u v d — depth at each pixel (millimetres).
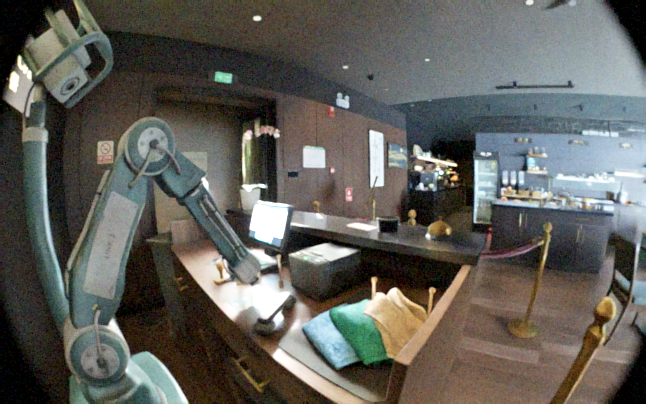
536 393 729
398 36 2116
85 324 189
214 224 440
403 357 243
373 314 424
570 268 2066
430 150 7175
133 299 1663
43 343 426
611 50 944
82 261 205
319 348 411
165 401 282
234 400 820
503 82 2771
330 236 826
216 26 1733
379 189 4821
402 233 760
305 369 369
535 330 1263
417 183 6354
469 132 6674
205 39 1921
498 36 1663
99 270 228
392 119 5126
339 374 352
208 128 4188
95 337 187
